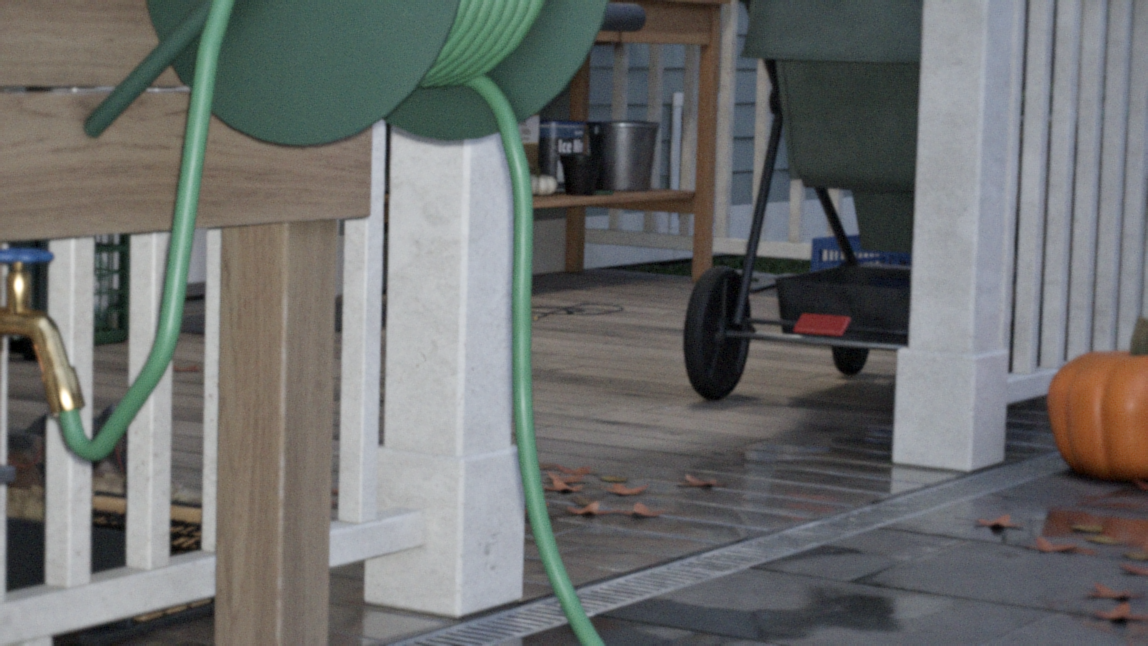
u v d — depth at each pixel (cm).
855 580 378.1
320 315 297.7
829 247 684.6
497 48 262.4
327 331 299.0
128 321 627.8
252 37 253.6
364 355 332.9
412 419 347.6
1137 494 457.7
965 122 471.9
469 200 341.5
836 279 592.2
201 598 309.9
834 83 550.1
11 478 255.0
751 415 539.4
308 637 300.5
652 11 788.2
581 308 737.9
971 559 395.3
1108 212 539.5
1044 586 377.2
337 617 343.8
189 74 257.8
